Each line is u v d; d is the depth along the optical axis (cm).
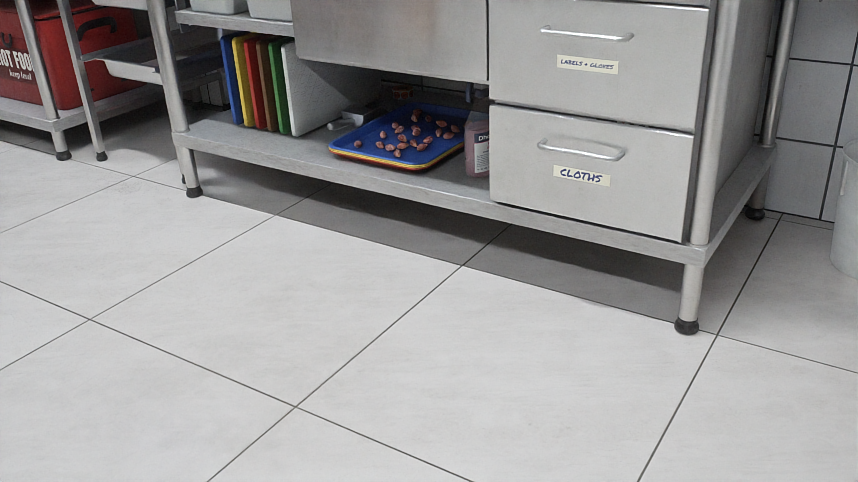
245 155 209.7
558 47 147.7
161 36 209.3
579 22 143.5
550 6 145.2
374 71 235.6
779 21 182.5
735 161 181.5
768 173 198.8
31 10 258.0
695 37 133.5
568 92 150.4
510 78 155.9
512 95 157.3
